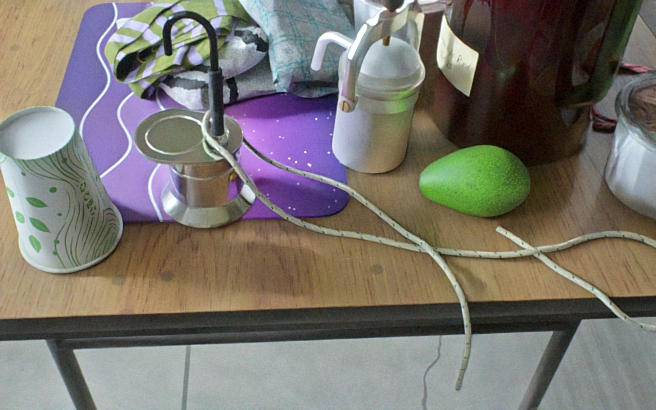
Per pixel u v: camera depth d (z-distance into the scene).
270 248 0.564
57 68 0.724
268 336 0.830
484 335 1.390
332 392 1.297
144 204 0.591
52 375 1.307
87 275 0.541
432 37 0.710
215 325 0.532
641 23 0.810
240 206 0.583
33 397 1.275
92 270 0.545
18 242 0.562
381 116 0.580
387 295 0.535
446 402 1.288
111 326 0.525
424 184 0.578
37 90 0.698
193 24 0.683
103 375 1.309
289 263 0.554
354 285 0.541
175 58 0.652
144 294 0.530
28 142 0.485
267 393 1.292
